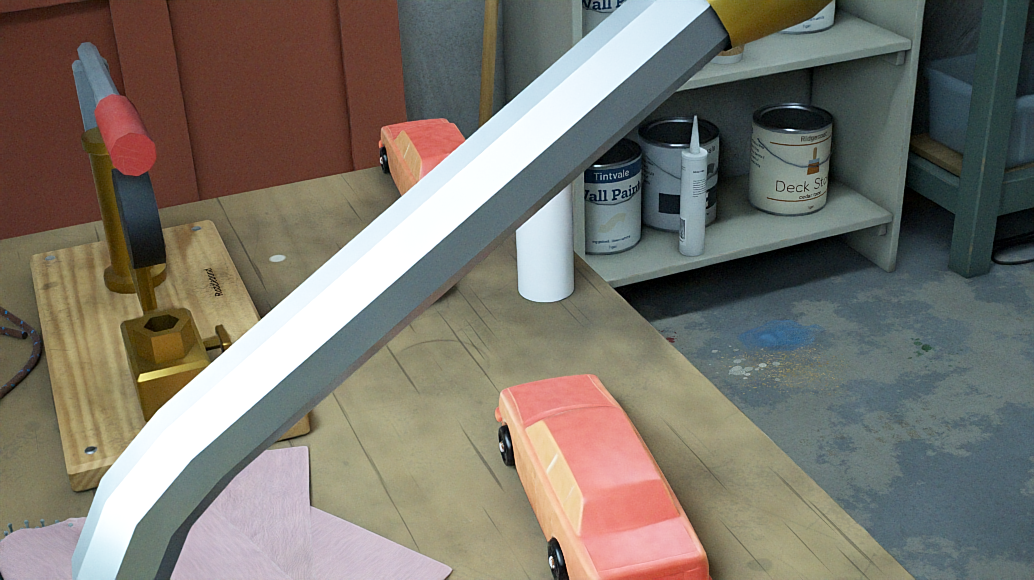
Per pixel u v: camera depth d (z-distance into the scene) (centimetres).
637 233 261.2
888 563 65.0
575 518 62.4
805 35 257.1
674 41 12.2
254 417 12.2
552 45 231.6
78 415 76.5
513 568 65.8
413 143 102.8
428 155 100.5
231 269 92.6
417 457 74.6
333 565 66.2
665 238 264.2
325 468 74.0
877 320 259.4
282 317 12.3
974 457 217.7
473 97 258.1
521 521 69.1
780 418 230.3
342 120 230.7
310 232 101.7
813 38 255.2
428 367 83.3
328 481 72.9
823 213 271.9
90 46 87.5
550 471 66.0
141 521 12.2
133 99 213.0
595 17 237.2
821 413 231.2
